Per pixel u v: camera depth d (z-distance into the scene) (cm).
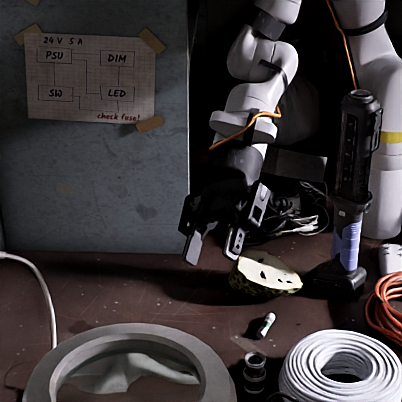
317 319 129.0
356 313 130.2
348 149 122.7
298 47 223.5
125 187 140.0
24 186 140.9
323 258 144.6
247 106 113.9
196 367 69.9
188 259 108.8
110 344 73.2
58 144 136.7
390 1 238.7
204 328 127.3
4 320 129.1
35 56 129.2
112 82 130.8
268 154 154.7
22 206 142.8
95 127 134.9
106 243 145.6
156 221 142.9
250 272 131.3
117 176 139.0
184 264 143.3
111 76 130.3
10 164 138.9
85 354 72.2
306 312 130.6
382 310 126.1
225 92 215.2
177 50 127.8
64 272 141.2
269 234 144.4
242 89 115.7
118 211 142.3
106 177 139.2
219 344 123.8
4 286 137.5
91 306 132.5
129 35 127.0
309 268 141.8
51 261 144.3
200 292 135.8
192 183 170.0
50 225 144.4
